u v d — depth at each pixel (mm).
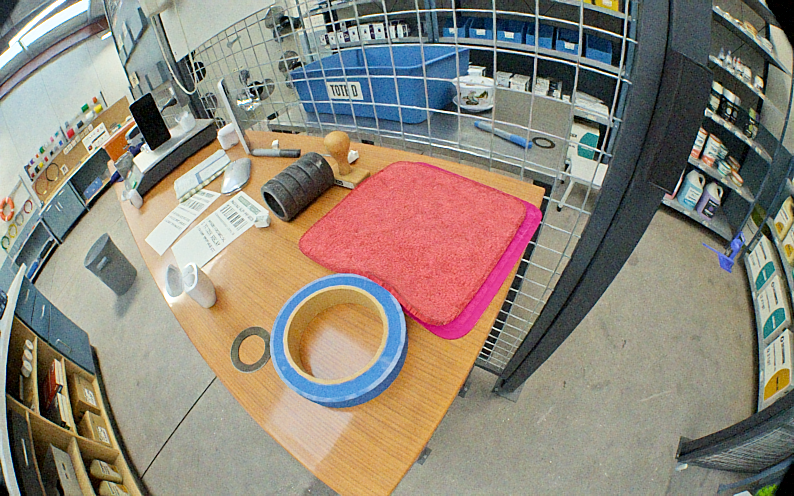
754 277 710
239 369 216
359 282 235
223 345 235
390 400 190
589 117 1346
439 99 571
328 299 242
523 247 260
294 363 193
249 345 233
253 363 219
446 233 280
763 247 632
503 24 1356
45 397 507
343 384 180
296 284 272
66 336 905
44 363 616
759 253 677
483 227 279
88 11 1216
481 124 505
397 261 265
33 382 391
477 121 511
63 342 833
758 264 678
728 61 387
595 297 409
